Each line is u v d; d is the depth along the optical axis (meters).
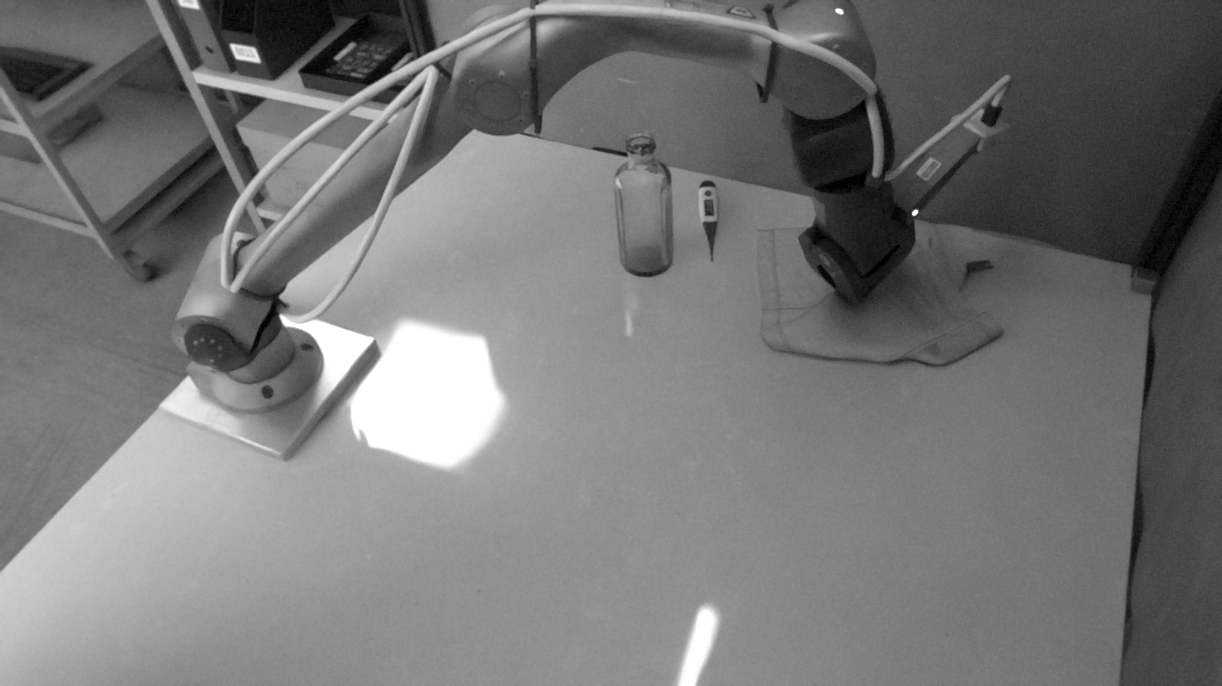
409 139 0.622
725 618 0.683
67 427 2.015
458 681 0.665
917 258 0.882
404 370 0.880
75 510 0.797
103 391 2.081
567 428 0.816
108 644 0.707
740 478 0.766
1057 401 0.795
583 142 1.105
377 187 0.676
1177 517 0.619
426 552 0.741
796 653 0.660
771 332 0.847
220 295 0.751
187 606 0.724
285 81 1.959
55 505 1.872
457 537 0.748
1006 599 0.676
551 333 0.898
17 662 0.703
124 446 0.842
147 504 0.795
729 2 0.884
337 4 2.219
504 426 0.823
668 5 0.584
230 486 0.801
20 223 2.546
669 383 0.843
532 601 0.704
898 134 0.914
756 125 0.977
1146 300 0.867
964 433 0.779
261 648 0.695
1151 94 0.778
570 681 0.659
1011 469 0.751
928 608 0.676
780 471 0.768
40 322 2.258
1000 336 0.850
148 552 0.761
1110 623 0.657
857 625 0.671
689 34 0.588
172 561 0.754
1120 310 0.861
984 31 0.800
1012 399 0.800
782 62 0.589
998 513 0.725
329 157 2.070
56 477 1.922
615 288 0.935
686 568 0.713
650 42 0.591
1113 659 0.640
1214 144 0.764
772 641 0.668
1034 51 0.796
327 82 1.888
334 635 0.698
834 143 0.641
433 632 0.693
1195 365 0.673
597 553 0.728
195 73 2.016
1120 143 0.821
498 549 0.738
